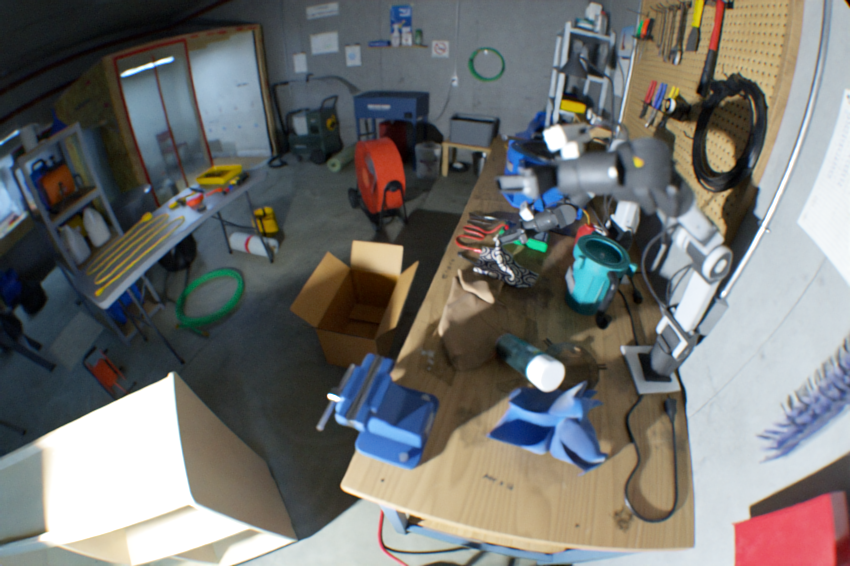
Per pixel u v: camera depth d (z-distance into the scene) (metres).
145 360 1.727
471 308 0.846
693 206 0.317
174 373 0.749
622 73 1.380
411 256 2.540
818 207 0.245
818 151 0.224
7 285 1.923
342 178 3.717
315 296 1.671
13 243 1.912
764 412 0.336
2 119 1.301
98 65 1.543
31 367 1.492
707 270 0.391
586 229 1.022
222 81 3.810
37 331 1.801
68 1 0.848
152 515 0.486
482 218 1.213
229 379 1.685
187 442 0.636
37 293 2.000
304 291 1.639
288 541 1.015
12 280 2.003
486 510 0.496
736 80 0.383
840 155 0.171
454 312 0.828
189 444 0.642
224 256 2.582
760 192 0.415
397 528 1.001
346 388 0.548
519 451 0.579
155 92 3.677
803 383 0.257
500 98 3.357
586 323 0.825
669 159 0.283
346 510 1.215
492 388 0.688
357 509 1.222
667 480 0.489
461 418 0.637
